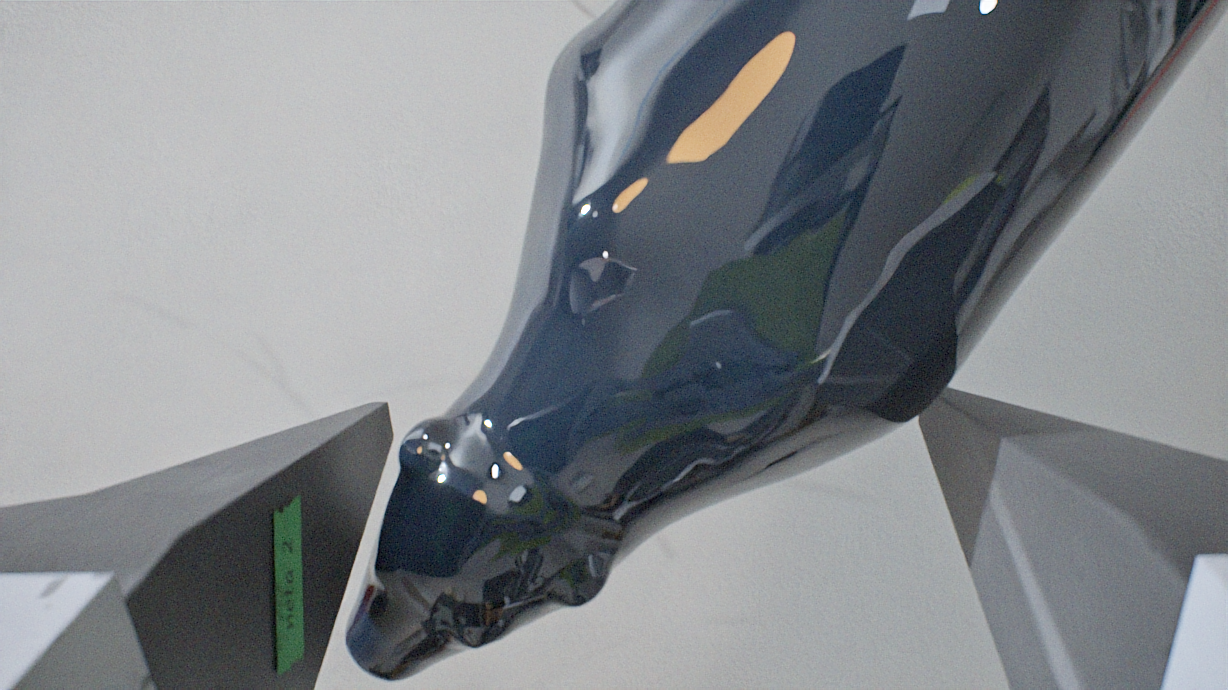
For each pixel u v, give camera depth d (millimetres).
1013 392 238
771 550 231
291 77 245
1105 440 87
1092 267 243
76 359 233
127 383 233
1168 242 245
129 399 232
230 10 248
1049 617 80
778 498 233
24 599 61
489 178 243
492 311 238
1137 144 249
